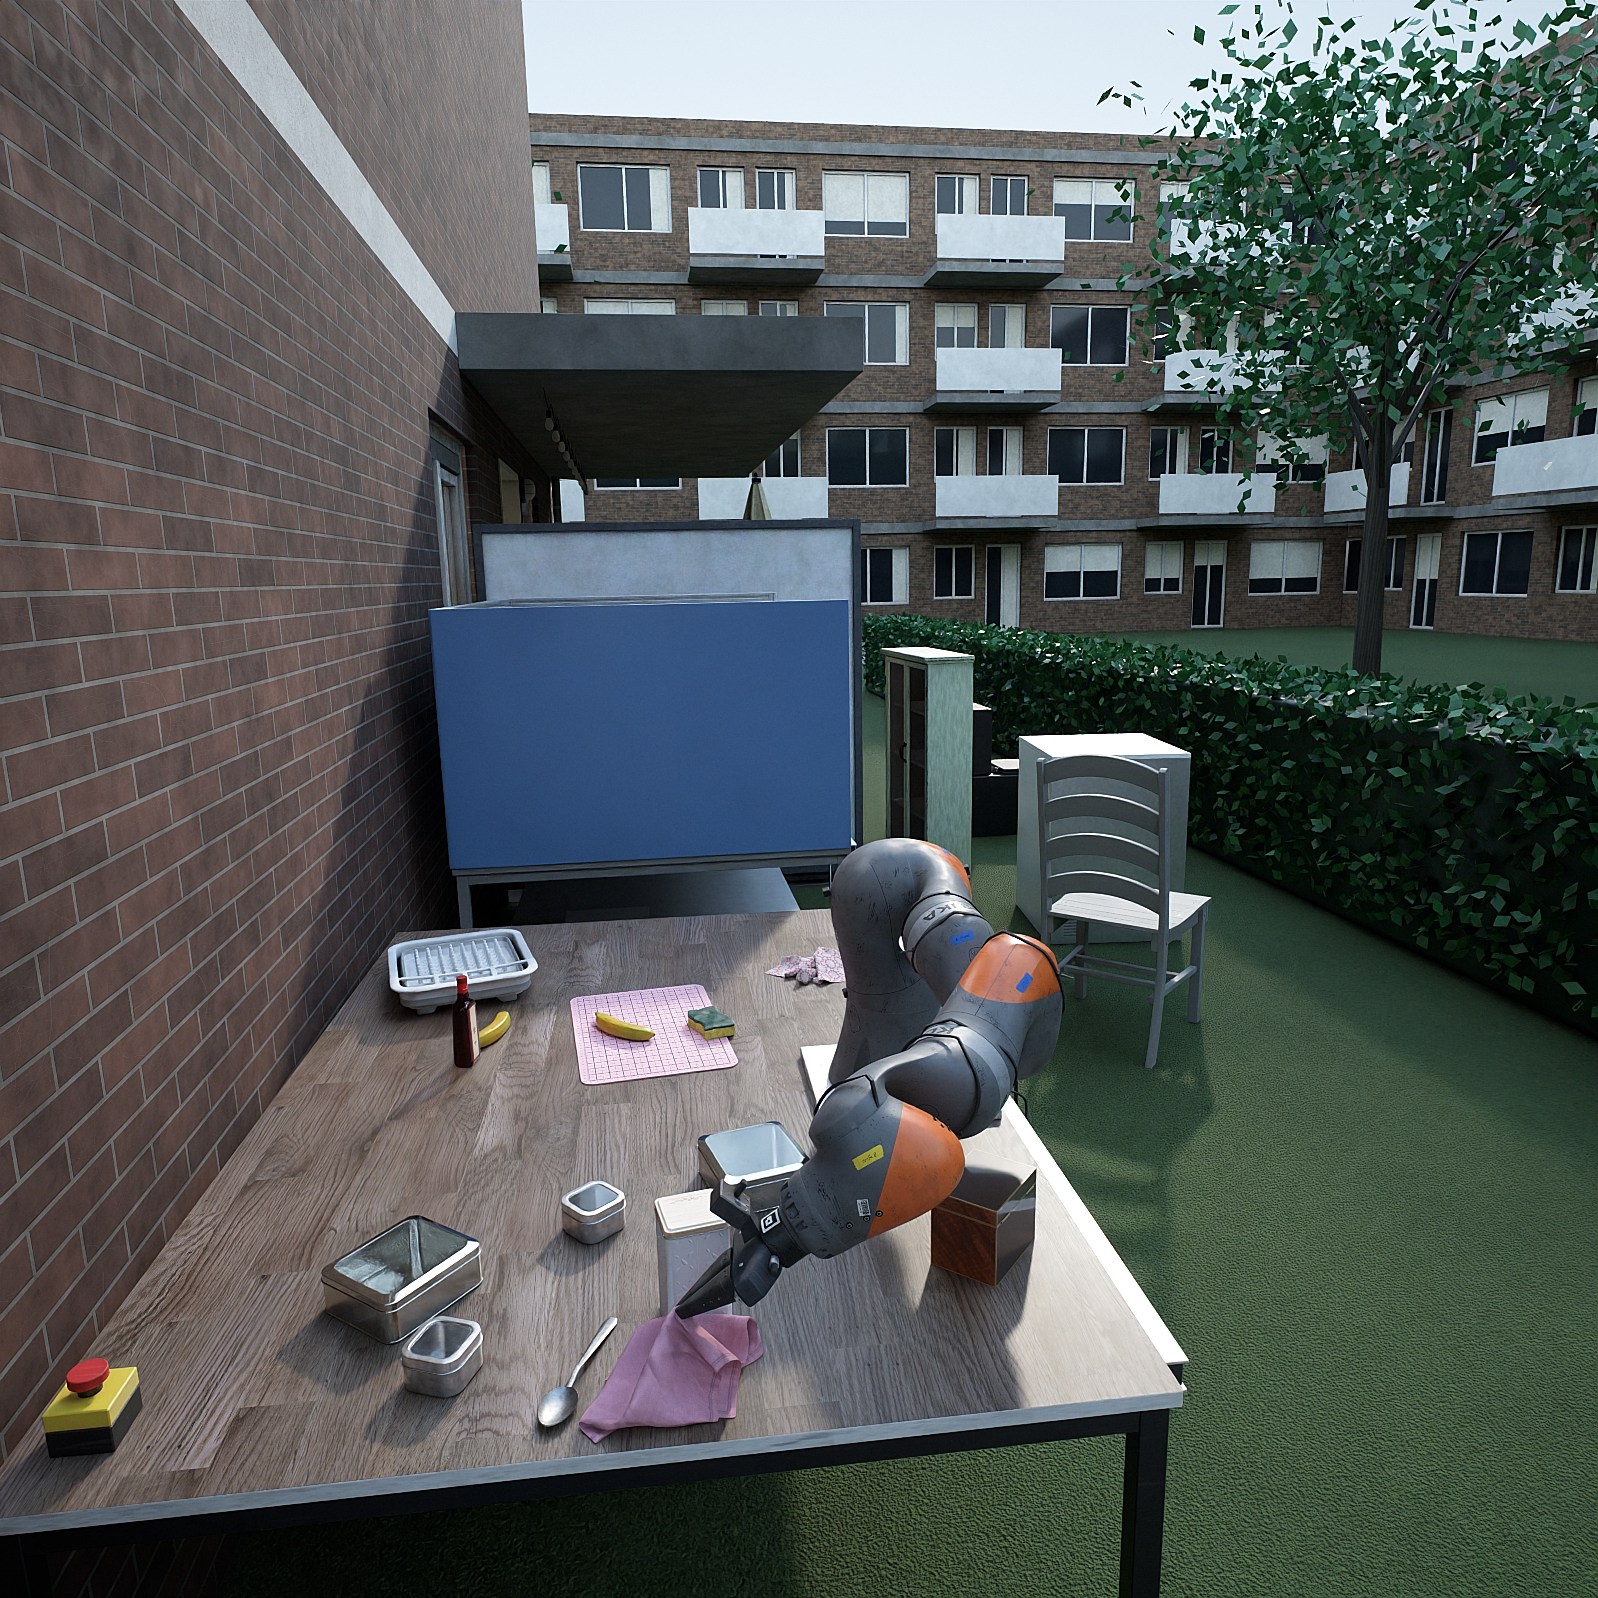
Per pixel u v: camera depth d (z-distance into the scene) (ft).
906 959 6.286
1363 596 45.034
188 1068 5.882
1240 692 19.133
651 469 32.800
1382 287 34.806
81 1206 4.732
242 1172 5.784
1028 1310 4.578
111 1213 4.987
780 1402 4.097
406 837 11.512
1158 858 11.685
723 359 17.245
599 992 8.202
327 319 9.381
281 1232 5.240
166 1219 5.535
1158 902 11.844
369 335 10.913
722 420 22.825
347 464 9.820
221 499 6.749
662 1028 7.499
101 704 5.121
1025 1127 6.103
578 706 11.368
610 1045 7.243
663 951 9.074
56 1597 4.398
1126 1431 4.156
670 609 11.310
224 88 7.140
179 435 6.161
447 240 16.208
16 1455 3.918
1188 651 24.456
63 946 4.689
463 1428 4.002
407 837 11.560
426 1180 5.670
